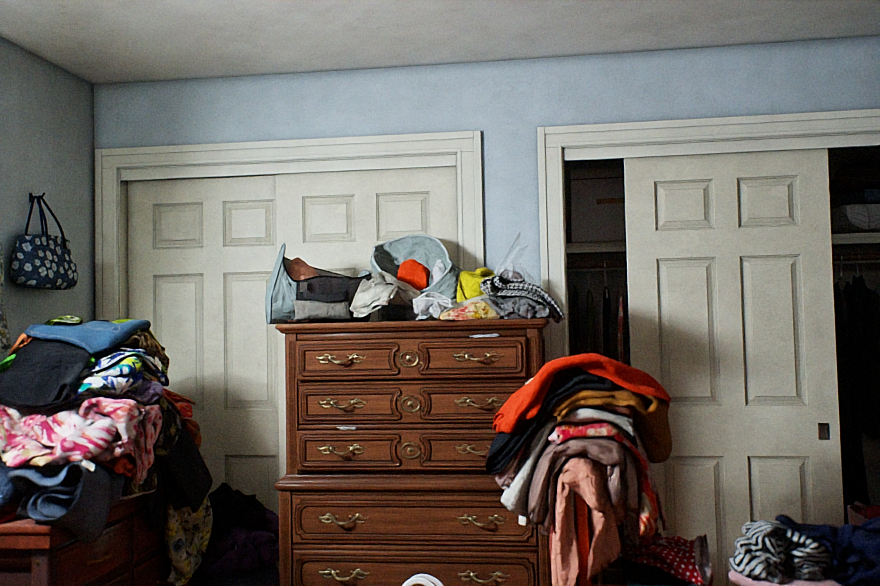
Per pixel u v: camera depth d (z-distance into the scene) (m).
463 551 3.084
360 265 3.741
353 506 3.136
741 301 3.527
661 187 3.595
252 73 3.788
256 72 3.774
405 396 3.150
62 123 3.661
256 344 3.835
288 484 3.159
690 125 3.546
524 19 3.194
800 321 3.501
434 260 3.610
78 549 2.605
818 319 3.483
